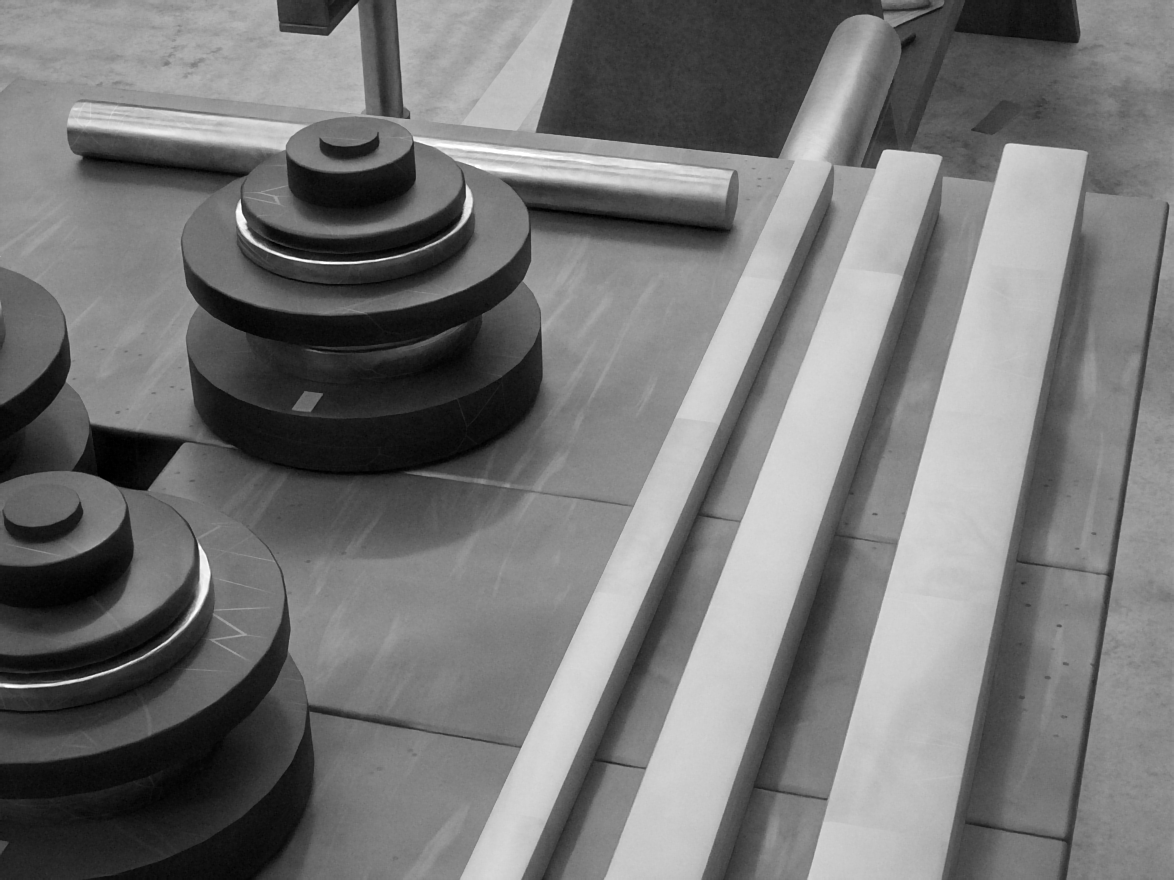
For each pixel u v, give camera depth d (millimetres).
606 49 2267
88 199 1152
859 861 694
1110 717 2132
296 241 918
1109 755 2088
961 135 3148
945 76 3308
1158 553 2343
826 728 807
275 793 744
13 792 691
